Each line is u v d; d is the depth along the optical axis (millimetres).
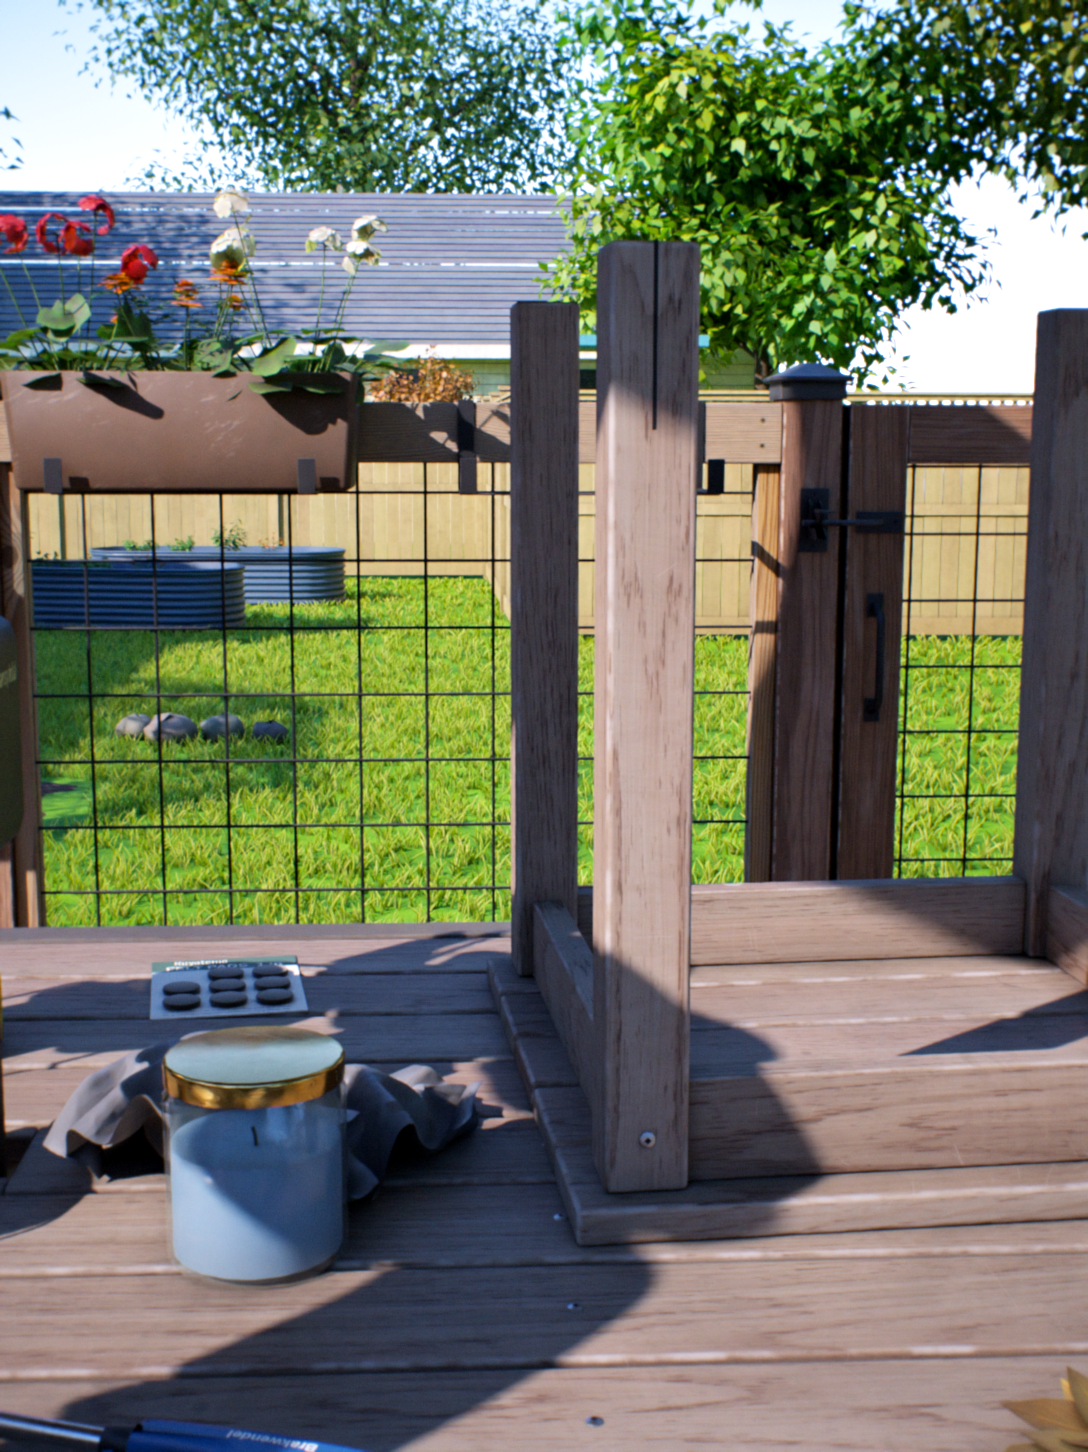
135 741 9083
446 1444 668
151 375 2442
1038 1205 857
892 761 2784
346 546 20062
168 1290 789
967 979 1184
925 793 7882
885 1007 1126
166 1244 834
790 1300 781
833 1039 1066
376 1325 758
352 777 8234
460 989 1222
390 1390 706
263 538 19986
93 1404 695
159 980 1237
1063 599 1193
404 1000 1198
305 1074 784
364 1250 828
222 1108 774
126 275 2512
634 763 813
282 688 11006
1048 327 1179
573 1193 849
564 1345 742
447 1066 1072
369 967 1273
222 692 10839
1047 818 1216
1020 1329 756
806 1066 867
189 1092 779
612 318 781
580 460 2686
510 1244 835
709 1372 721
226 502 19901
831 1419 686
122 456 2465
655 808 818
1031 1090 874
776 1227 841
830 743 2774
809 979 1186
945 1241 839
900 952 1229
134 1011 1173
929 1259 821
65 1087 1035
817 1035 1073
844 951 1224
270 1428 679
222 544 2717
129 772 8185
